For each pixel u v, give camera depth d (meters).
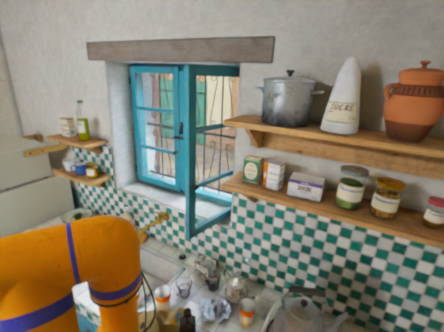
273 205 1.241
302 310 0.955
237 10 1.075
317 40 0.962
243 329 1.157
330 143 1.032
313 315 0.943
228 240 1.444
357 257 1.109
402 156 0.922
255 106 1.158
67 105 1.853
